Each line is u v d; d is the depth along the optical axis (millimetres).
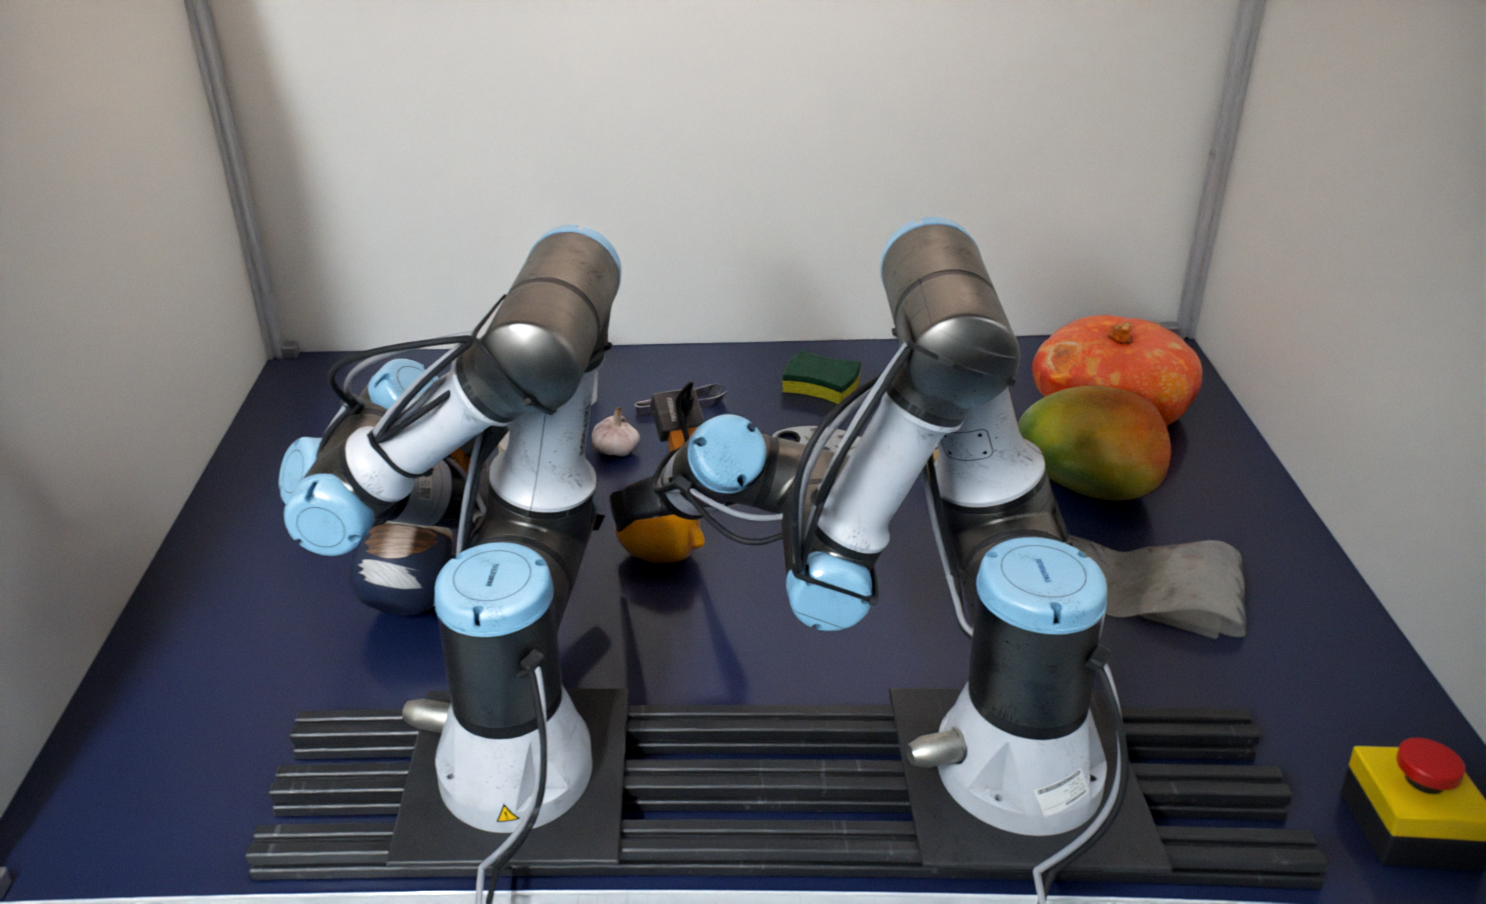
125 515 1360
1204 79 1572
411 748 1153
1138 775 1073
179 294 1505
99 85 1328
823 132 1619
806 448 895
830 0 1537
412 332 1785
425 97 1615
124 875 1071
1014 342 873
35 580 1185
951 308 876
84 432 1277
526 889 1037
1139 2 1529
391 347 899
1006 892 1017
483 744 1019
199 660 1281
